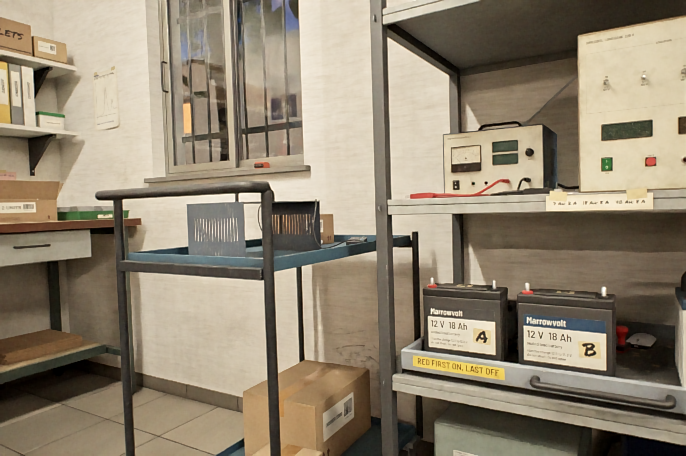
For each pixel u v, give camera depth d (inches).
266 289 37.12
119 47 95.91
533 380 36.45
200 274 40.70
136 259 46.39
